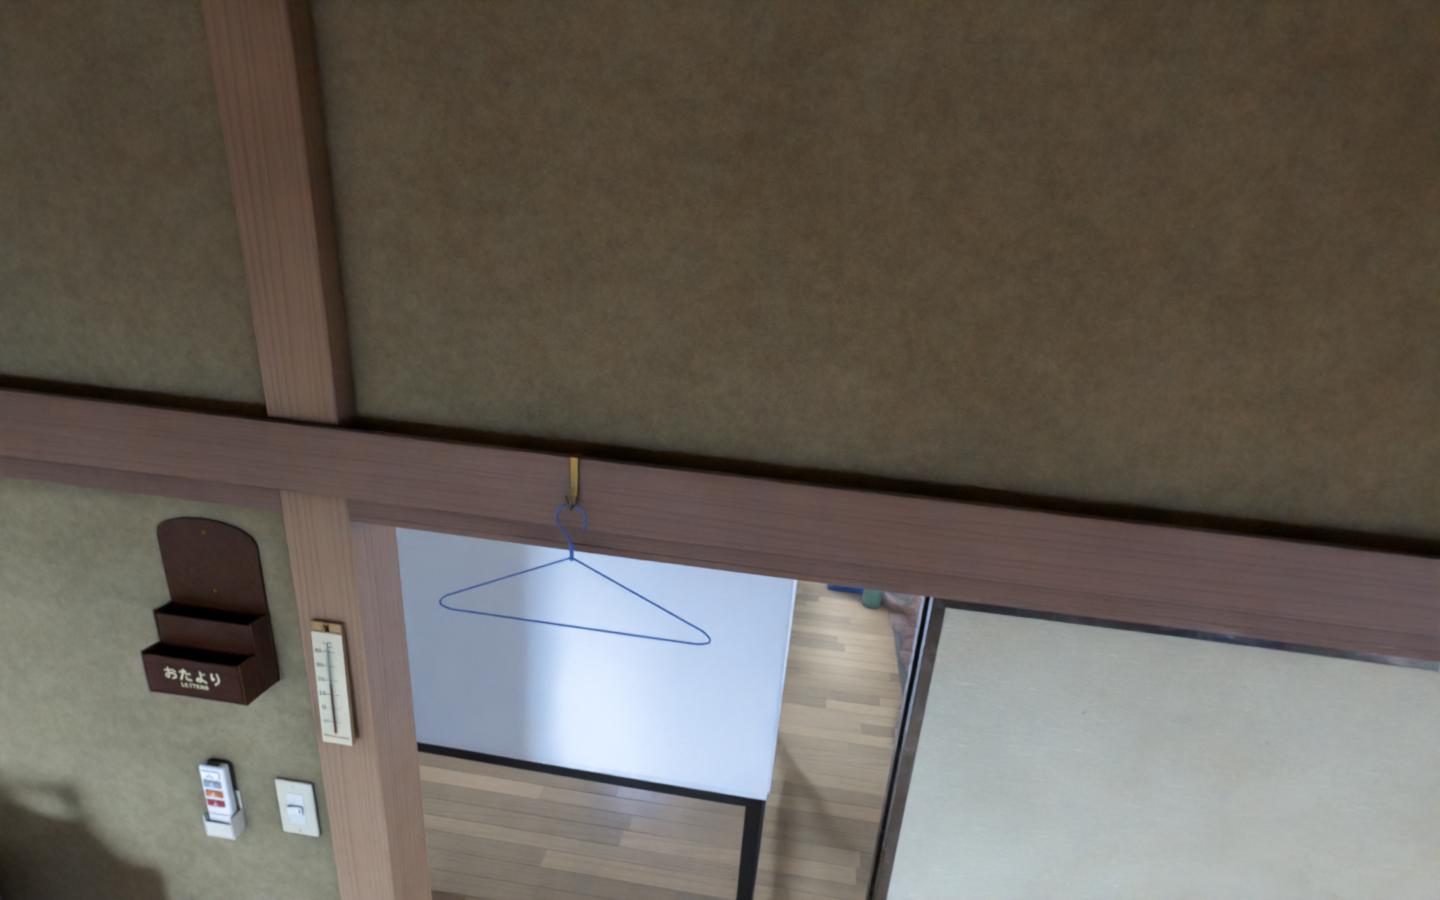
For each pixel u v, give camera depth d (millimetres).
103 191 893
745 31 749
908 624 4177
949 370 837
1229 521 853
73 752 1228
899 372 845
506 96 799
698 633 1555
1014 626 921
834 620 4195
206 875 1290
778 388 869
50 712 1203
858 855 2587
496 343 895
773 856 2553
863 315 829
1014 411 843
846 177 783
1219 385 805
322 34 801
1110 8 703
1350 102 704
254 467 933
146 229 903
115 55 837
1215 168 736
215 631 1056
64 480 1001
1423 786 923
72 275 936
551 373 899
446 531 951
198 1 806
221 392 965
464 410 930
